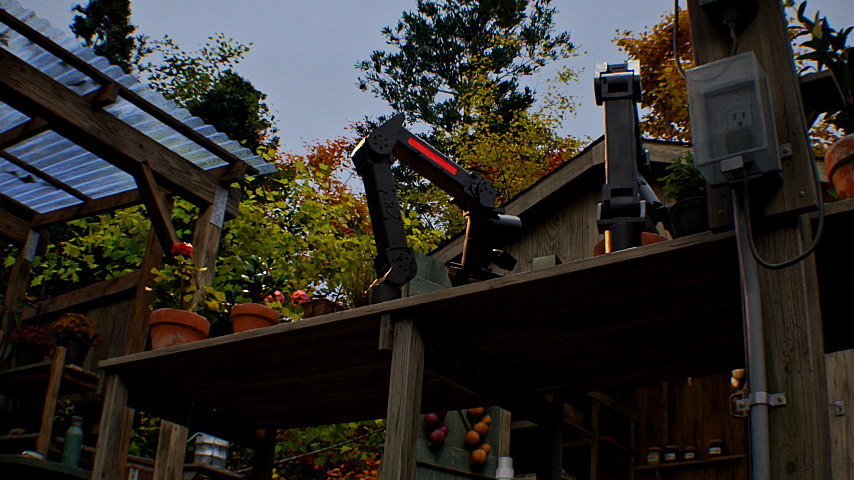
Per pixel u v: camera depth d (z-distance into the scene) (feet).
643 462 18.877
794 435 3.296
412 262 5.824
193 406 7.581
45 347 13.966
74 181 15.370
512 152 80.183
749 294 3.575
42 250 17.035
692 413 18.665
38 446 11.633
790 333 3.474
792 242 3.622
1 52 10.407
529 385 6.455
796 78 3.727
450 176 6.275
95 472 6.535
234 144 13.017
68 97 11.227
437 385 6.586
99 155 13.846
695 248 4.299
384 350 5.231
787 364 3.431
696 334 5.353
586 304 5.017
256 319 6.388
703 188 4.582
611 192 4.982
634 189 4.908
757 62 3.601
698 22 4.288
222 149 13.048
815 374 3.394
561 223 14.490
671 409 18.998
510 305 5.102
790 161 3.705
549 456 6.275
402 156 6.261
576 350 5.719
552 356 5.849
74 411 12.583
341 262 54.929
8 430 14.232
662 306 4.982
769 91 3.662
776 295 3.576
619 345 5.594
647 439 19.046
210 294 7.637
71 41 10.849
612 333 5.408
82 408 13.688
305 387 6.885
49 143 13.891
